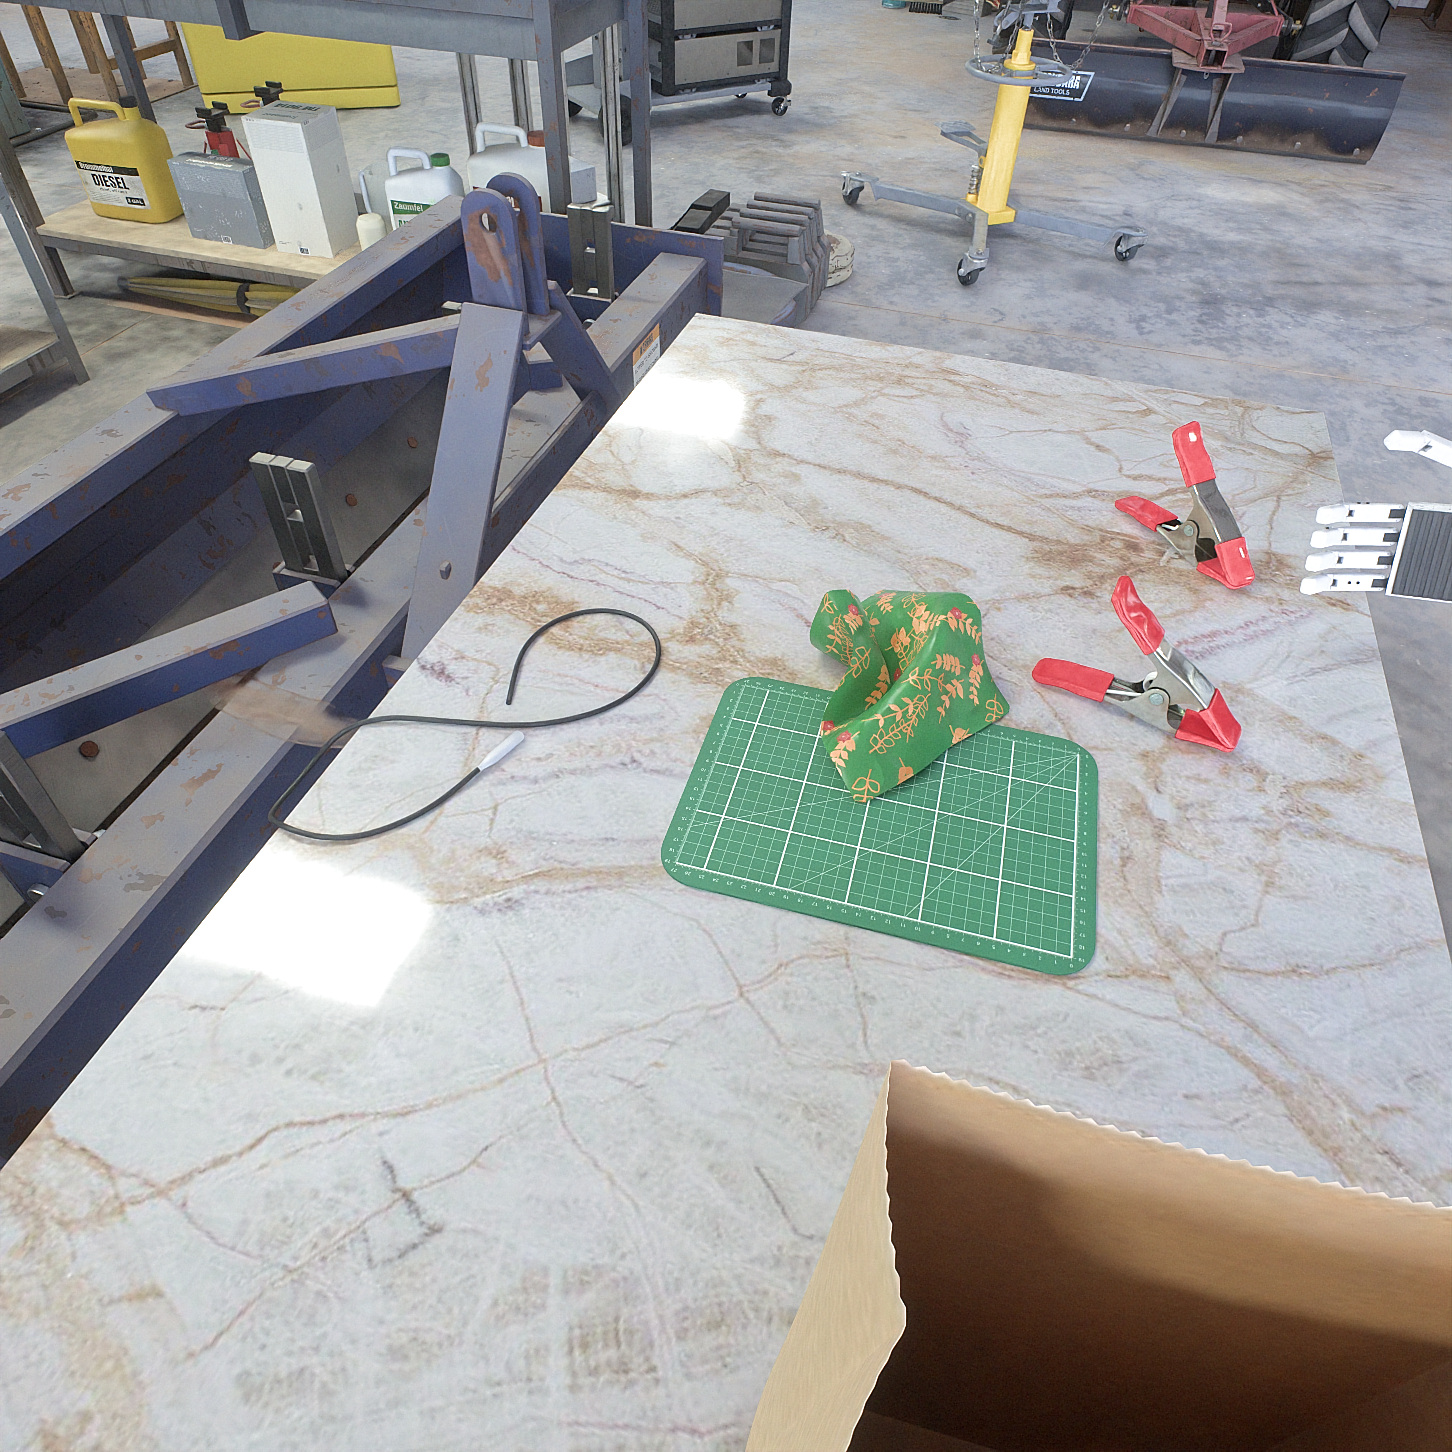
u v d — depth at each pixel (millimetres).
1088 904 686
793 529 999
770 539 986
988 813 741
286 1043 602
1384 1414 309
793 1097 587
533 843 714
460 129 4321
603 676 839
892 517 1019
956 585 941
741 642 875
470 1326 500
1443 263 3517
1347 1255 247
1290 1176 226
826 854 711
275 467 1110
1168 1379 343
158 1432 466
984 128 4546
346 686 1088
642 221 2890
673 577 938
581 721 801
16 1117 784
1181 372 2862
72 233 2847
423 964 643
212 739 1015
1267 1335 296
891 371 1248
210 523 1659
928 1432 473
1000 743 793
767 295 2654
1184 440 943
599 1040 609
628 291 1829
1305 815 752
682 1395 482
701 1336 499
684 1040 611
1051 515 1029
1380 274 3429
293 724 1032
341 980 633
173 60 5009
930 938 664
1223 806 756
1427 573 846
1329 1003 640
